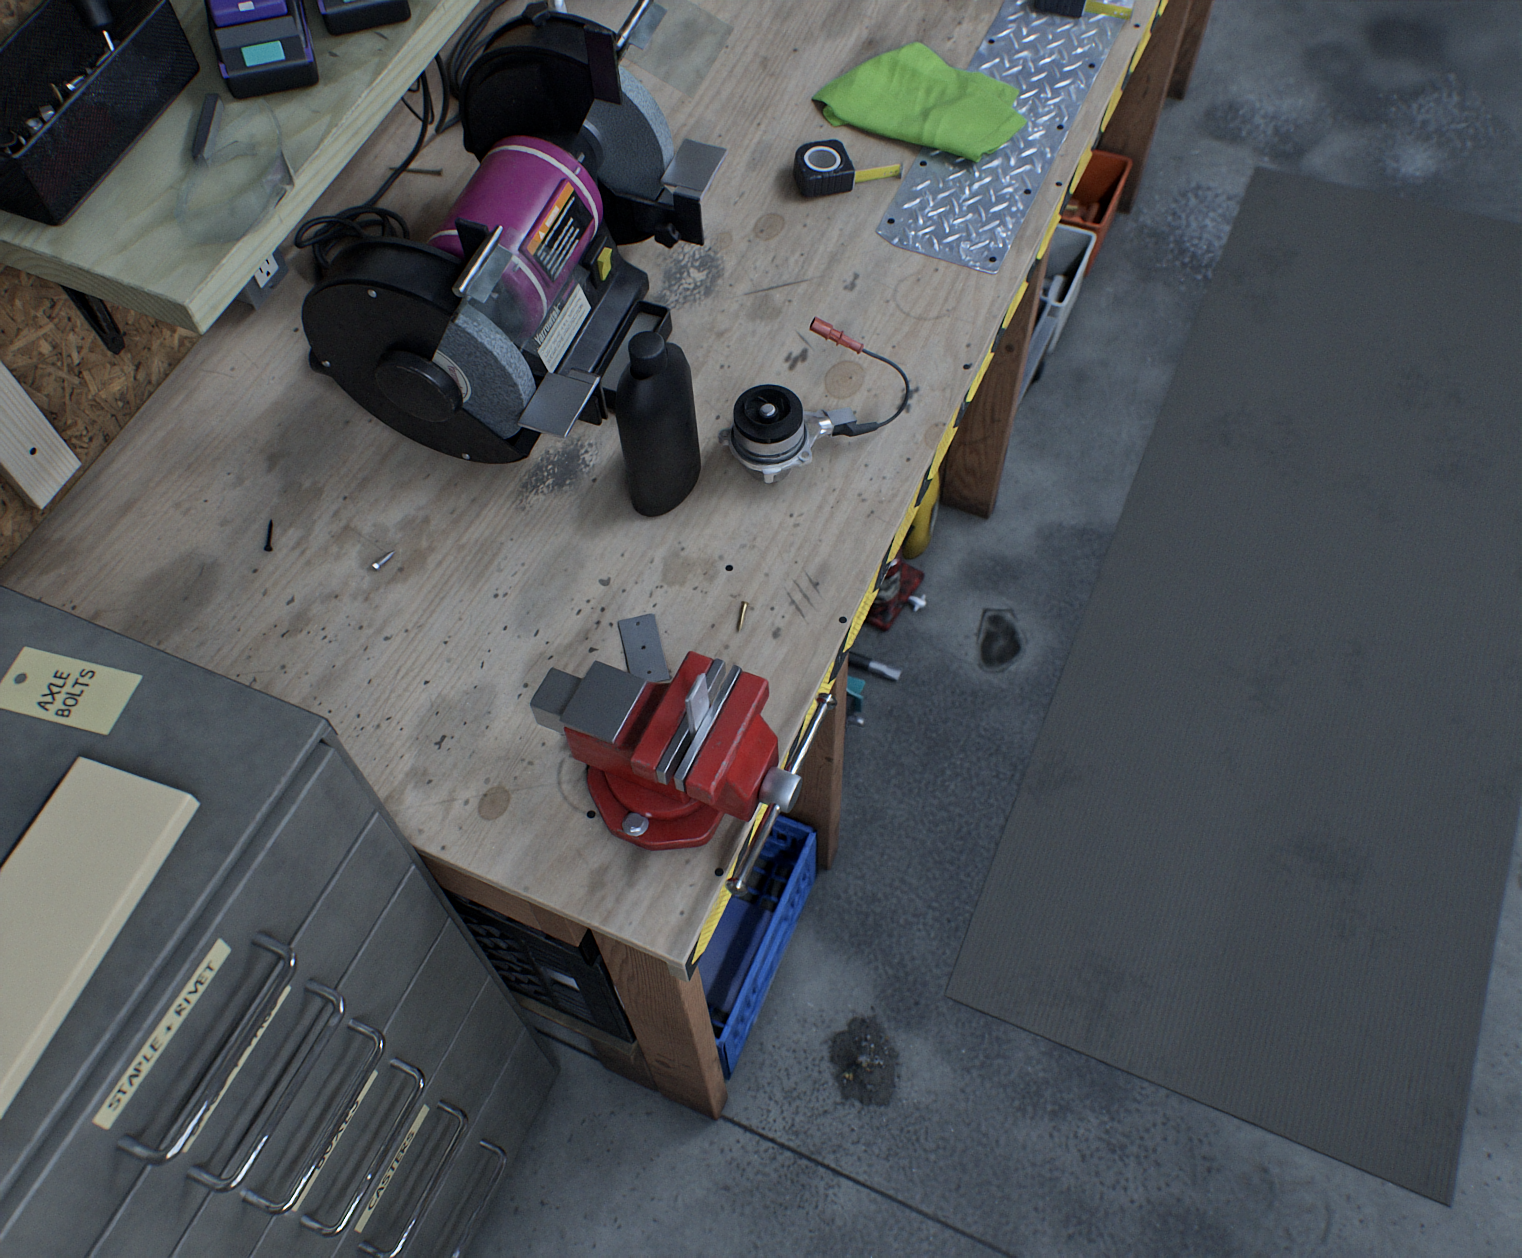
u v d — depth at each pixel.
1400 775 2.175
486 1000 1.543
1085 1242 1.870
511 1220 1.912
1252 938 2.059
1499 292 2.645
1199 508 2.438
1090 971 2.043
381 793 1.294
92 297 1.404
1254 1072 1.966
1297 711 2.236
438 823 1.276
